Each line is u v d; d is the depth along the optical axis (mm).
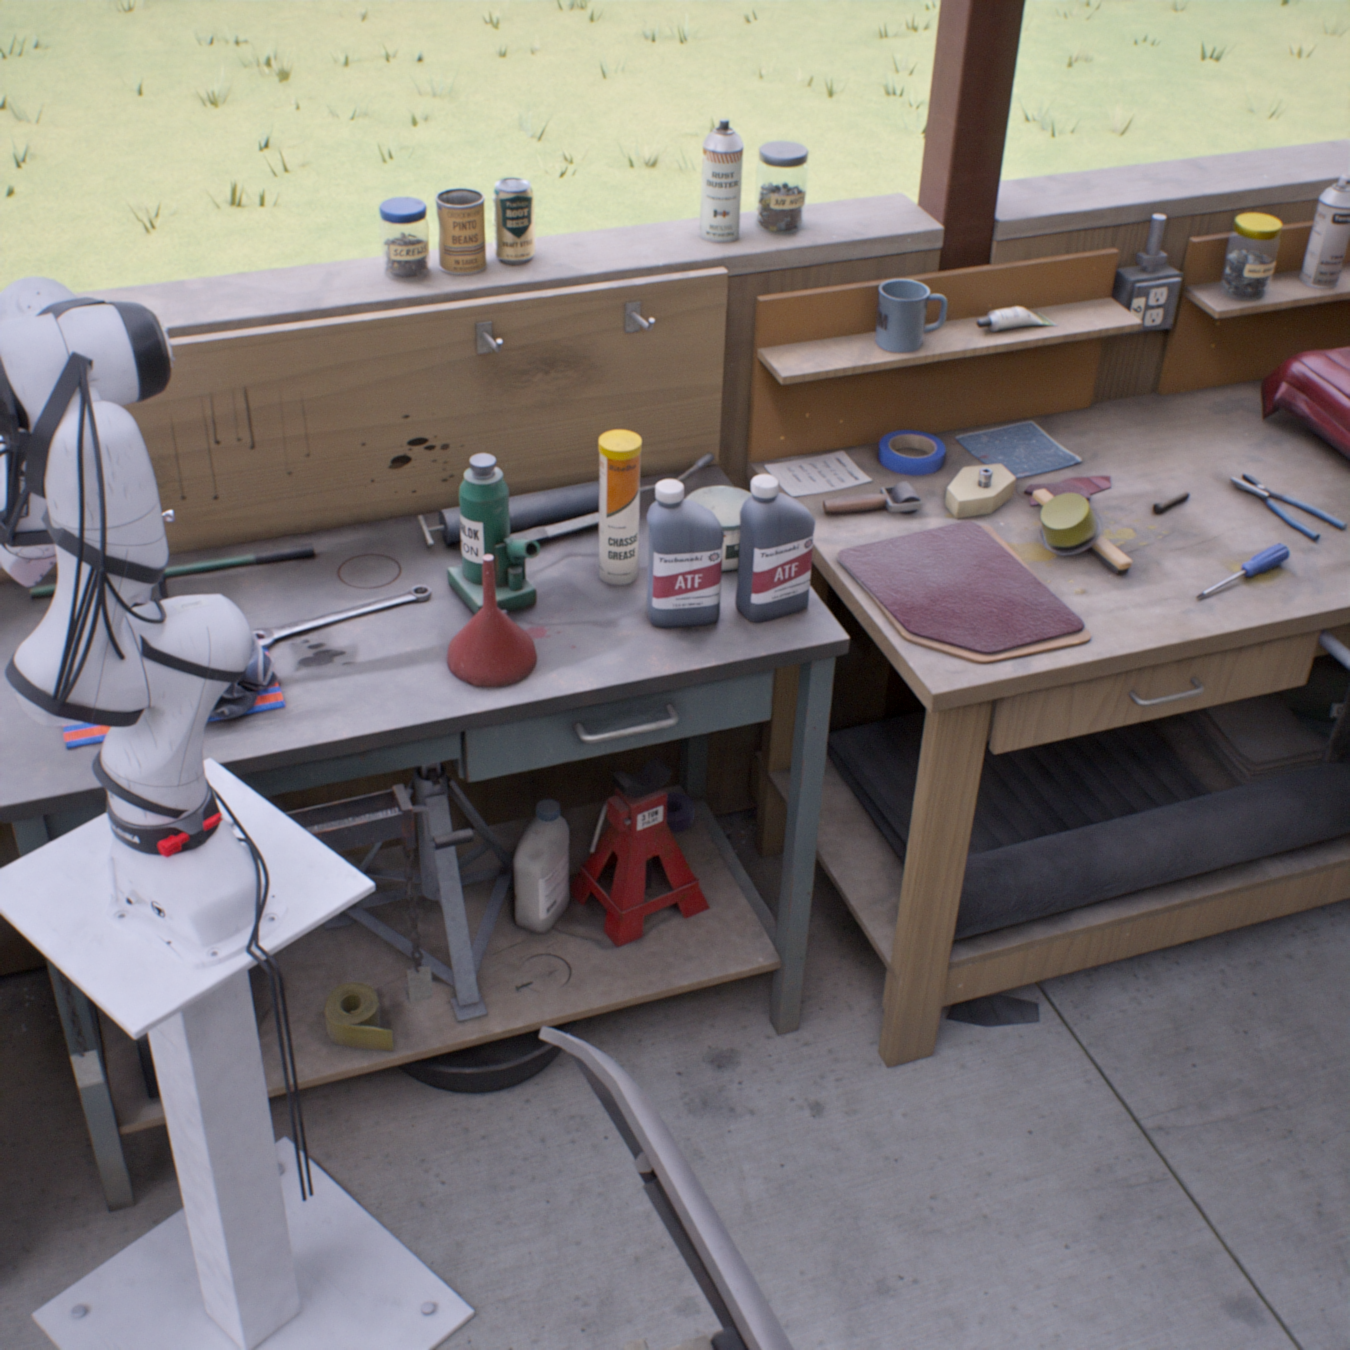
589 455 2968
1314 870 3256
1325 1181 2965
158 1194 2887
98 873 2199
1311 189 3222
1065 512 2865
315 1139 2982
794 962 3087
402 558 2815
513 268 2827
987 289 3062
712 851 3305
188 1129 2394
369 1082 3081
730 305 2947
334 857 2233
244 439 2737
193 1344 2662
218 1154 2398
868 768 3414
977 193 2995
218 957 2080
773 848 3550
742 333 2986
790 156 2883
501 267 2828
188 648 1961
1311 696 3455
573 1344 2691
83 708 1925
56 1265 2778
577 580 2778
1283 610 2779
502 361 2813
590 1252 2820
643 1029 3192
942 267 3055
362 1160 2950
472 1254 2812
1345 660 2802
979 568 2828
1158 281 3148
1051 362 3200
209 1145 2376
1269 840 3188
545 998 3005
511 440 2900
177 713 1997
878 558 2844
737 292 2938
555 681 2570
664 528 2576
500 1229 2850
